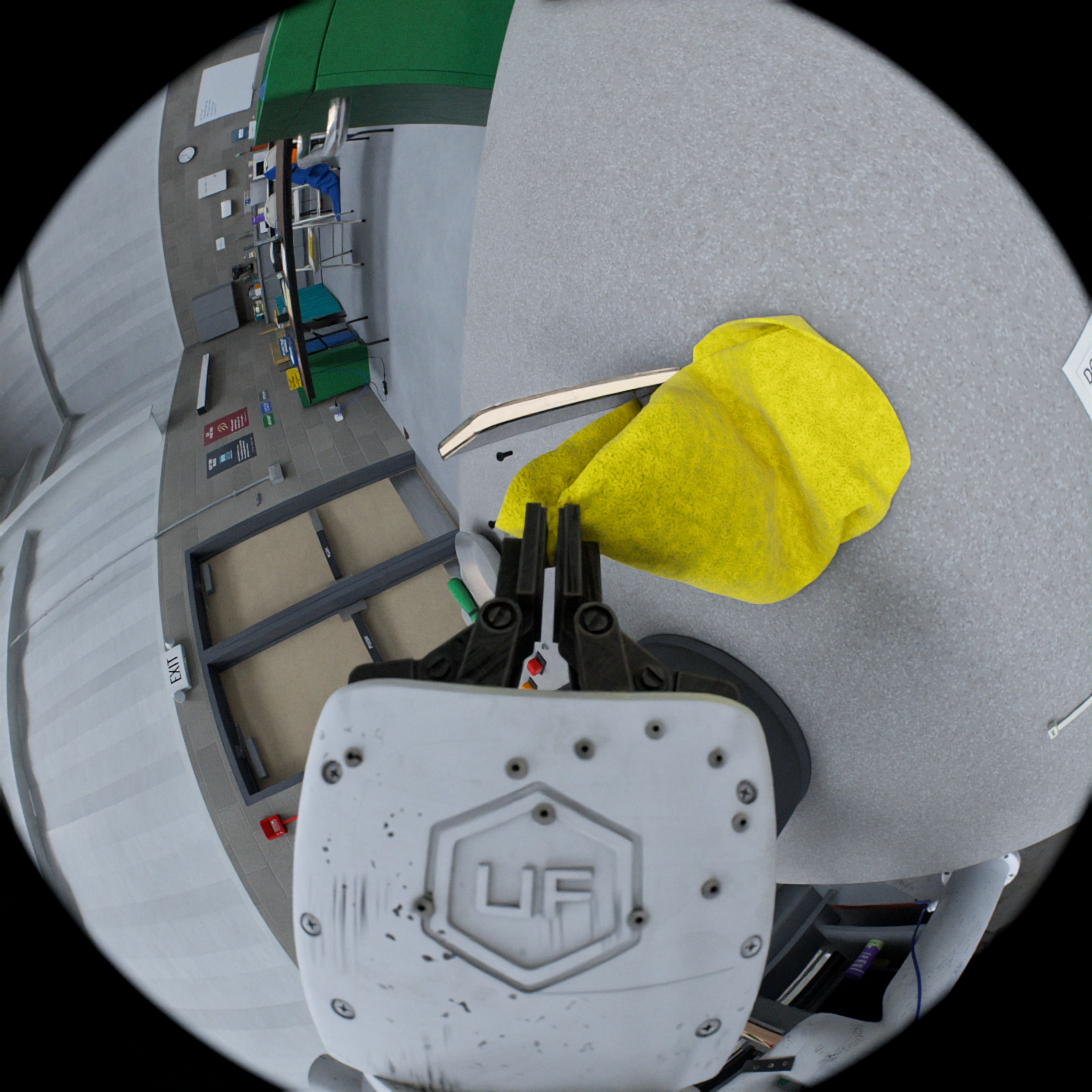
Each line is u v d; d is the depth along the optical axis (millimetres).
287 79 99
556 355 321
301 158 340
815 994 779
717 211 154
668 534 161
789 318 150
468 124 478
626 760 69
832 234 114
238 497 2735
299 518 2907
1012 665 99
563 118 176
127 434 2625
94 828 892
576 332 290
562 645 118
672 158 149
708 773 67
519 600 113
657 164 159
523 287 311
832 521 160
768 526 188
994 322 67
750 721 74
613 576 391
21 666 1135
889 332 118
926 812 155
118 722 1515
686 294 201
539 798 64
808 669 236
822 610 213
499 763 68
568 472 169
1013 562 95
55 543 2026
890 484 148
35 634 1435
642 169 168
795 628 236
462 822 61
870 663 190
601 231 220
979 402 92
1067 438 50
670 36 76
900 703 174
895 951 526
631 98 133
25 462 2168
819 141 82
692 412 156
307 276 4617
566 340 303
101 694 1546
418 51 137
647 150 156
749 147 113
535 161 220
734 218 149
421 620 2603
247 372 3840
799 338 155
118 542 2308
